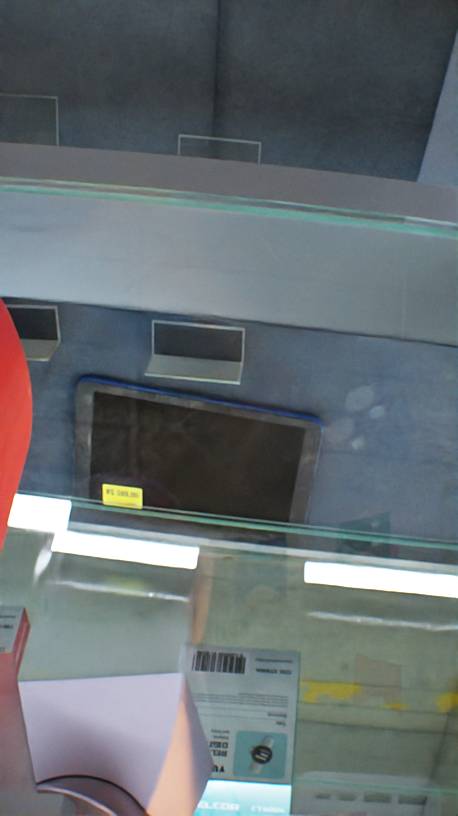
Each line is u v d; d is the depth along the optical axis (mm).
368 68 749
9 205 332
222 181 330
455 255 325
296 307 341
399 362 874
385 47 739
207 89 770
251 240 330
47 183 327
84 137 799
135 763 403
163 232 332
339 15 730
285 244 330
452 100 754
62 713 422
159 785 397
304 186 330
